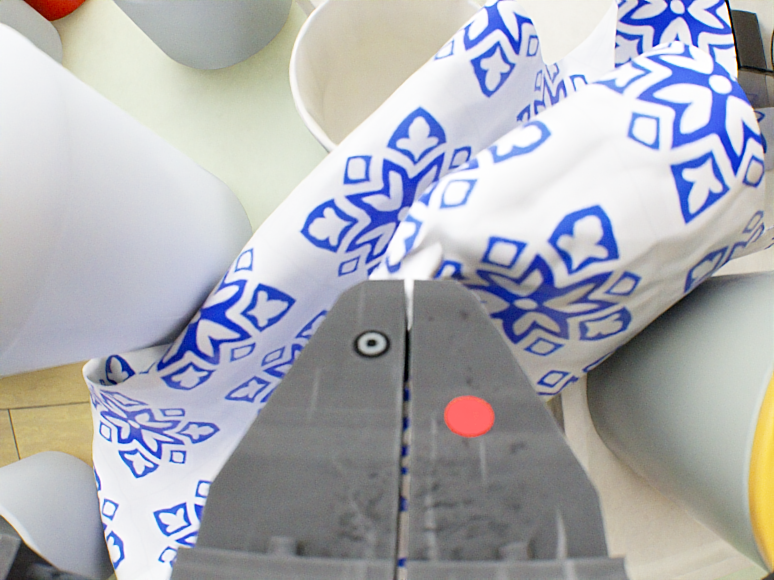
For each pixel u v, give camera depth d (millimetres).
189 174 179
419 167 188
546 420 101
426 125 181
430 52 257
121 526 223
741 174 131
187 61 250
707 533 246
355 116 265
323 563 75
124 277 129
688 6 180
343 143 184
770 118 218
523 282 141
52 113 91
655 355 182
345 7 215
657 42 190
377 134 179
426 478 92
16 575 76
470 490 90
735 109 124
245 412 239
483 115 191
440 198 136
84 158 102
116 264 122
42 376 273
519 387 107
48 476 221
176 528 227
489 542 83
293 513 88
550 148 132
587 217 130
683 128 126
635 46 195
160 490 242
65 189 94
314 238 188
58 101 94
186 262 168
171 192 154
